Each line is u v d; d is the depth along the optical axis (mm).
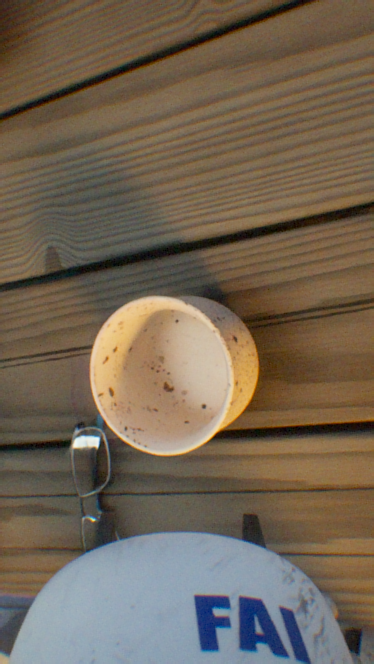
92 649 84
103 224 365
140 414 309
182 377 342
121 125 354
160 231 349
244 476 340
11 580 426
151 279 354
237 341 282
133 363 333
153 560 103
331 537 321
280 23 308
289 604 98
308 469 323
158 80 340
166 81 338
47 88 374
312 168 307
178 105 337
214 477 348
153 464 366
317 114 304
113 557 107
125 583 98
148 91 344
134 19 344
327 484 319
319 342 314
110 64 354
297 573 111
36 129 381
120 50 349
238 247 329
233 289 332
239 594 95
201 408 334
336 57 297
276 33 309
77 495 393
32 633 97
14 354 406
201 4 325
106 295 369
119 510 380
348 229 302
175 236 345
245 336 293
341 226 304
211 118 329
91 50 358
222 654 81
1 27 385
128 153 353
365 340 304
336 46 297
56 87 372
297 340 319
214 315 283
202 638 84
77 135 368
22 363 403
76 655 84
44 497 406
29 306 396
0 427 417
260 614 92
